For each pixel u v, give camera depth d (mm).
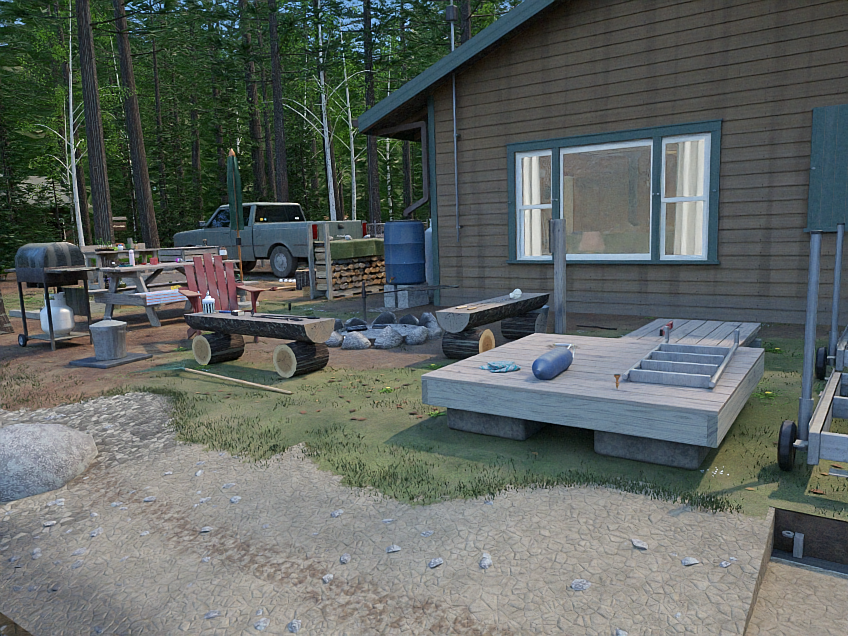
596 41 7382
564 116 7728
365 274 11306
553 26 7645
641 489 2731
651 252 7334
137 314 9427
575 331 6619
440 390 3466
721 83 6711
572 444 3280
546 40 7718
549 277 8126
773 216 6611
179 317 8908
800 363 4857
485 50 8059
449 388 3431
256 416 4028
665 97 7040
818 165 6277
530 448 3200
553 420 3115
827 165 6235
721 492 2647
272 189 29892
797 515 2454
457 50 8003
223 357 5669
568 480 2828
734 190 6784
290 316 5235
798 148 6398
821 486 2670
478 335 5267
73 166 23150
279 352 5020
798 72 6310
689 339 4904
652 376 3163
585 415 3018
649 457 2967
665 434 2820
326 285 10627
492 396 3289
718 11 6635
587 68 7485
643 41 7093
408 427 3656
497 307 5476
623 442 3026
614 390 3077
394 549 2590
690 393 2966
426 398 3527
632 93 7240
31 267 6587
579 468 2959
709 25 6698
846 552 2376
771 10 6362
